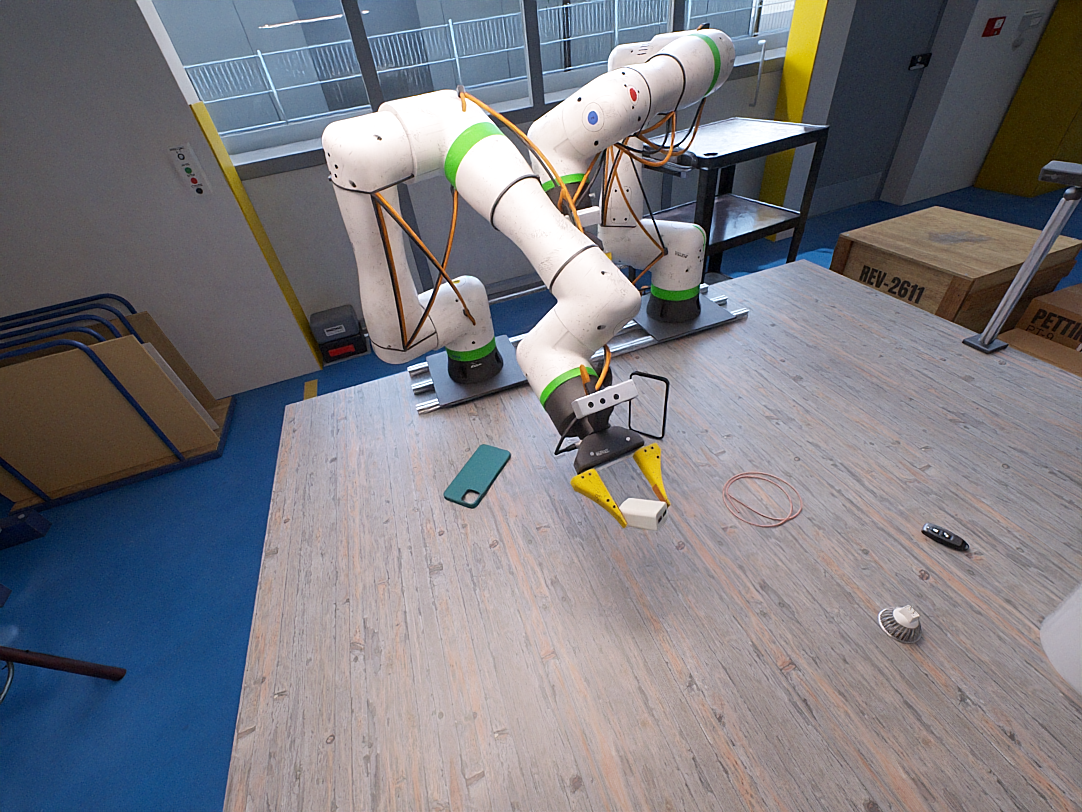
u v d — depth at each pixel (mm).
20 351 1896
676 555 783
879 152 3741
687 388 1118
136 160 2137
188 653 1631
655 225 1183
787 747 566
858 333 1200
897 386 1029
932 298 1969
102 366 2030
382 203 752
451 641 720
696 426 1014
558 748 595
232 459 2434
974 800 509
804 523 798
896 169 3827
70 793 1345
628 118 756
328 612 785
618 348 1255
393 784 588
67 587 1925
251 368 2871
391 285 900
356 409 1228
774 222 2255
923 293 1997
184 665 1599
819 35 2836
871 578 711
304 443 1146
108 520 2201
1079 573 677
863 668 620
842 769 543
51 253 2229
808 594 704
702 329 1305
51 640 1742
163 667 1604
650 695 628
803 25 2911
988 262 1868
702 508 849
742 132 2171
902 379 1045
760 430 980
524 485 947
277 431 2572
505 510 904
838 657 634
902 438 914
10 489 2272
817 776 541
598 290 689
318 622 773
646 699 625
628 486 910
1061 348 1766
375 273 874
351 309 3013
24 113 1935
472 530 877
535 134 855
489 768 588
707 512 841
